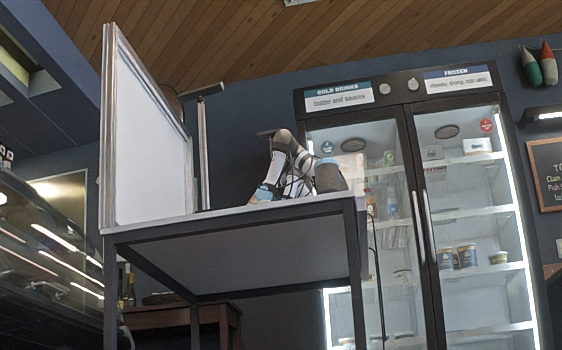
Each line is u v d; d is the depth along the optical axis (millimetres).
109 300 1838
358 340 1528
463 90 2842
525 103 3356
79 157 4543
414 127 2906
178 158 2854
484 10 3257
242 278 2468
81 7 3427
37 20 3295
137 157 2307
